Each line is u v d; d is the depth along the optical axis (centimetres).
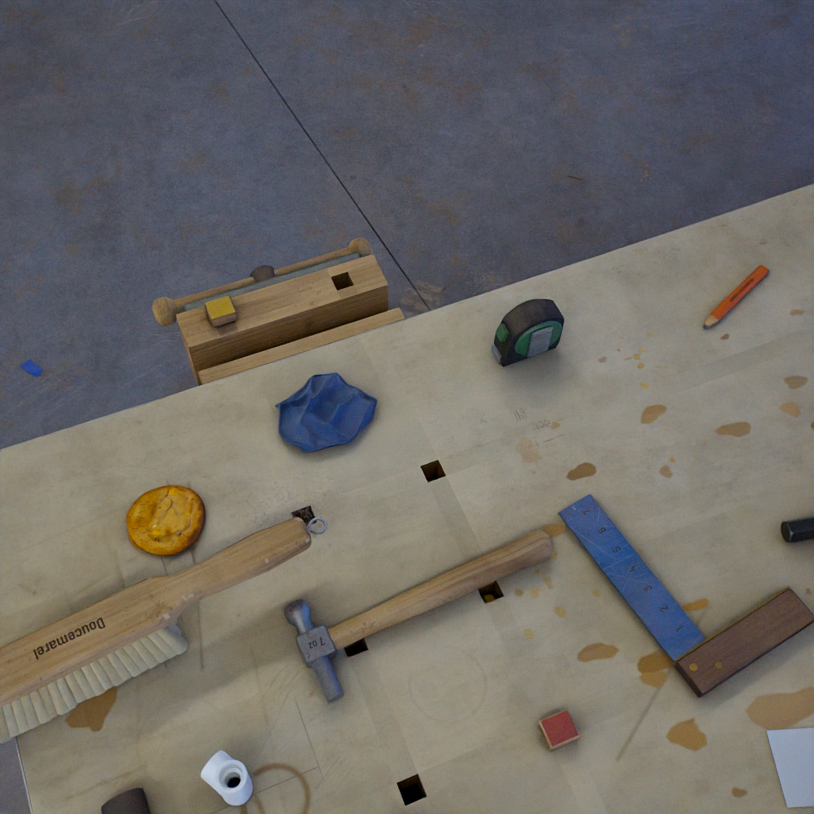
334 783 105.8
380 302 137.9
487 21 283.2
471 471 122.6
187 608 114.0
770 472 123.5
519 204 253.9
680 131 265.9
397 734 108.2
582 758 107.5
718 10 286.4
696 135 265.3
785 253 138.8
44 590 114.7
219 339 131.2
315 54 276.0
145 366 229.8
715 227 140.7
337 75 272.7
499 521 119.7
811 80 274.7
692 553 118.4
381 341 131.0
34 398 225.4
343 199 253.4
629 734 108.8
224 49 275.9
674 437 125.4
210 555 117.0
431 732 108.4
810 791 106.5
